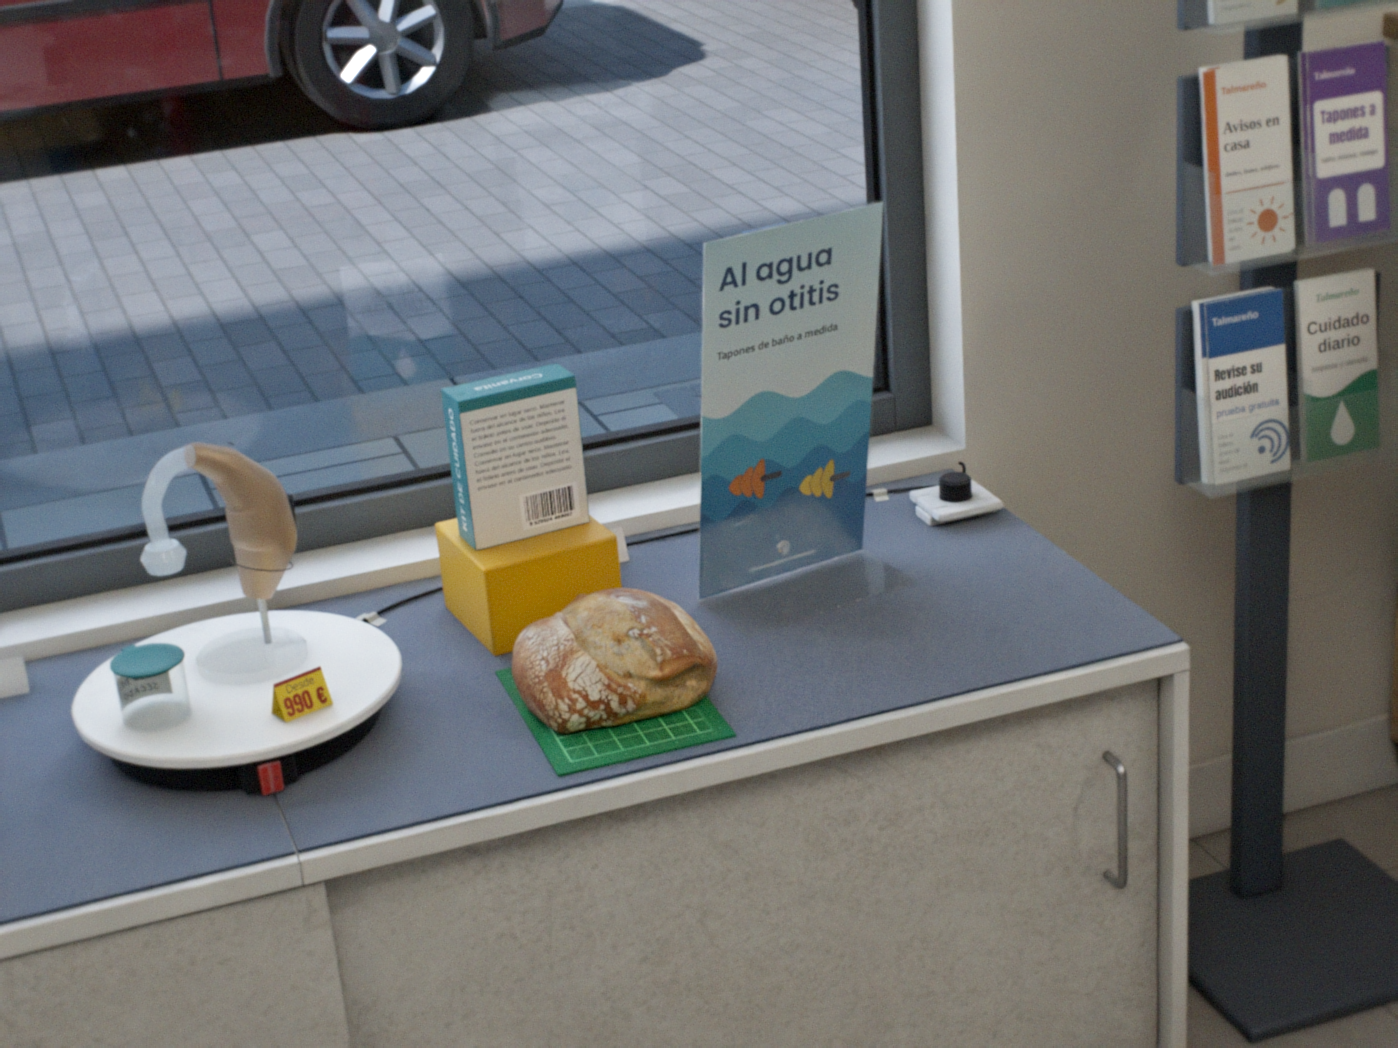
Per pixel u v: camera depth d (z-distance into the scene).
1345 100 2.542
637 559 2.607
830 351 2.416
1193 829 3.103
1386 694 3.154
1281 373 2.622
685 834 2.218
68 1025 2.040
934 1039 2.410
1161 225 2.779
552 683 2.210
